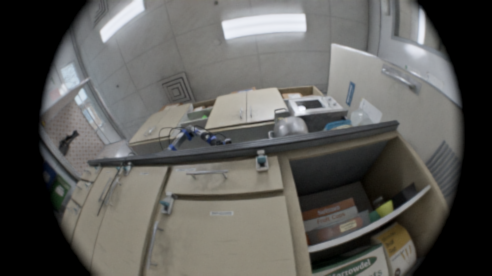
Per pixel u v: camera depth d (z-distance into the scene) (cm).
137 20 111.9
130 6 87.0
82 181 50.1
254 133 124.9
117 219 32.6
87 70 132.2
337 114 101.5
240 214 35.7
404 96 46.4
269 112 123.3
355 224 32.4
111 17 87.7
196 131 92.6
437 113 23.7
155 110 230.6
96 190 44.1
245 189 42.0
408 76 39.0
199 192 42.9
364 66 77.5
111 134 229.3
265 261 24.4
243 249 27.5
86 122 128.3
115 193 43.2
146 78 183.9
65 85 82.9
